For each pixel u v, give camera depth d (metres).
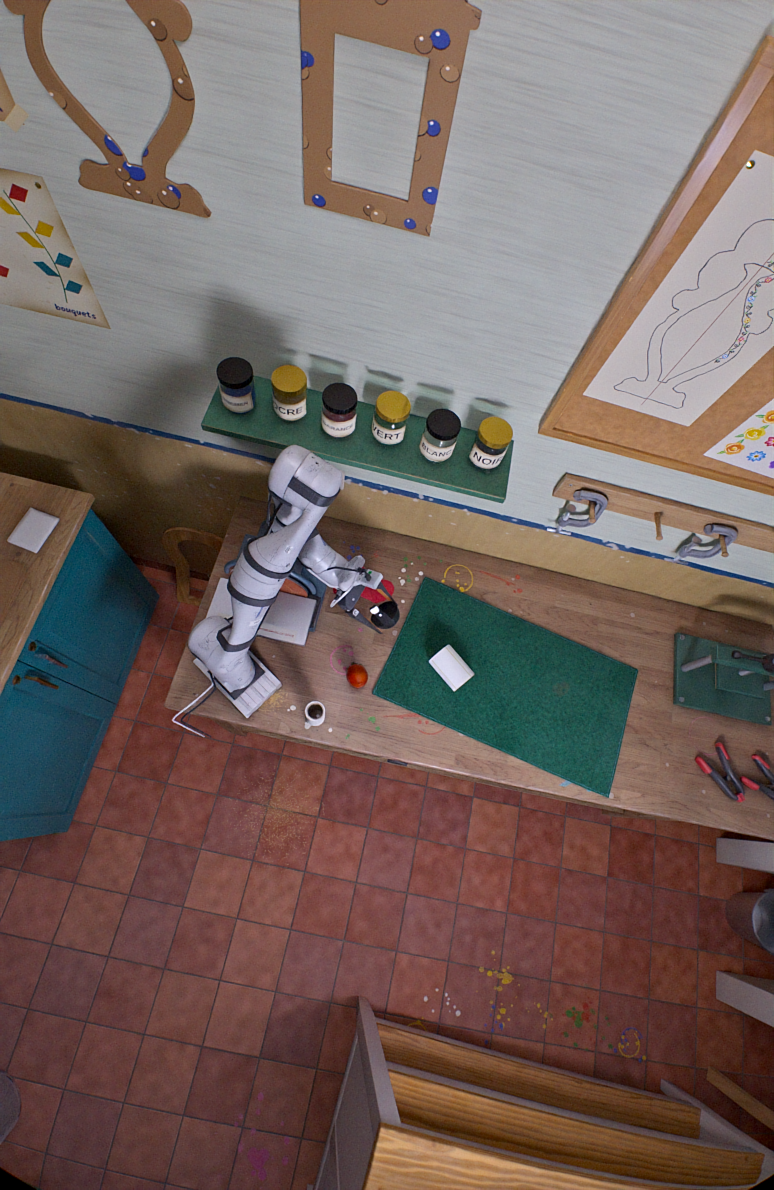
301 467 0.871
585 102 0.599
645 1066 1.959
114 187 0.798
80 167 0.779
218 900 1.983
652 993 2.049
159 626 2.323
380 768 2.230
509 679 1.516
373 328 0.957
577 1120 1.416
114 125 0.721
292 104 0.659
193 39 0.614
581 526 1.329
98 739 2.009
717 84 0.558
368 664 1.485
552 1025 1.970
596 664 1.565
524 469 1.239
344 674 1.466
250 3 0.574
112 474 1.665
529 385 1.005
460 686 1.490
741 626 1.679
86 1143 1.677
